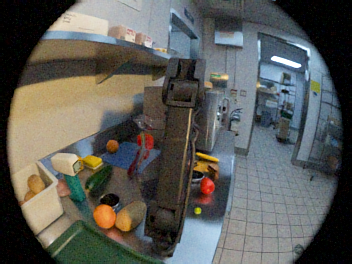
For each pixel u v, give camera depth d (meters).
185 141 0.295
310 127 2.200
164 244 0.280
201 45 2.509
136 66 1.012
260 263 0.863
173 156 0.296
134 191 0.527
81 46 0.326
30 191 0.314
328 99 1.791
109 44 0.374
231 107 2.798
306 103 2.122
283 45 2.585
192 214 0.443
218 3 1.602
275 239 1.084
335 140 1.624
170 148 0.299
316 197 1.520
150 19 0.965
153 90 0.844
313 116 2.103
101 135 0.797
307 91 2.038
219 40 2.274
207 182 0.522
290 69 4.815
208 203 0.491
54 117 0.519
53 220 0.306
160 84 1.412
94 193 0.482
